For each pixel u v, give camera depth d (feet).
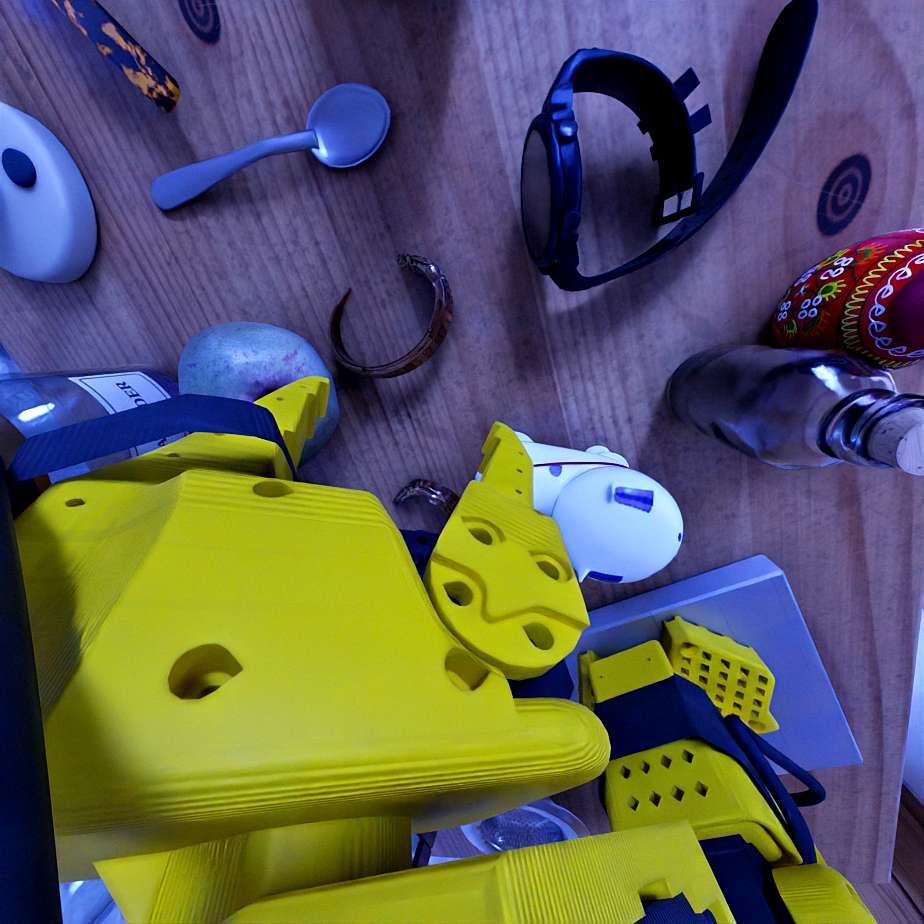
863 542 0.609
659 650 0.555
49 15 0.532
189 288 0.652
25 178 0.563
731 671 0.624
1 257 0.635
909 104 0.416
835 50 0.410
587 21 0.436
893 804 0.814
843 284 0.378
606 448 0.614
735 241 0.490
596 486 0.425
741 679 0.627
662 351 0.555
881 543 0.605
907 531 0.590
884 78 0.412
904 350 0.363
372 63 0.487
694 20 0.421
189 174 0.561
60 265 0.629
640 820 0.402
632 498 0.408
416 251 0.563
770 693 0.628
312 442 0.553
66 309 0.713
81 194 0.602
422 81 0.485
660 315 0.538
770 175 0.459
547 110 0.383
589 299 0.546
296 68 0.504
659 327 0.544
